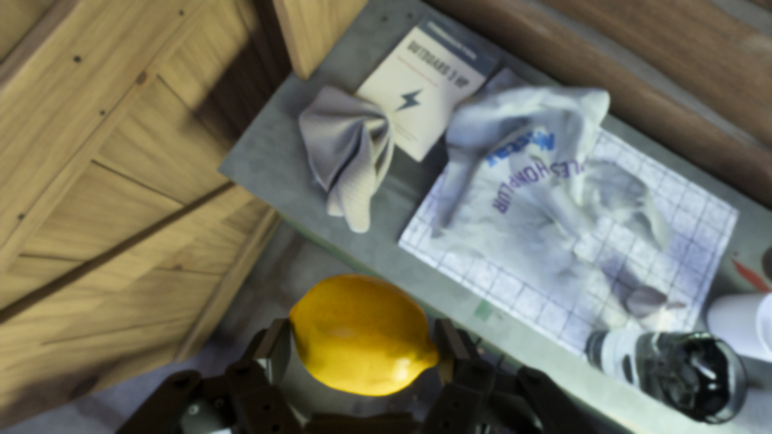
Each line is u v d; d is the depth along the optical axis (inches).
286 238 51.92
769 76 16.34
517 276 19.55
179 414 4.10
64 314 19.78
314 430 3.87
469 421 3.76
